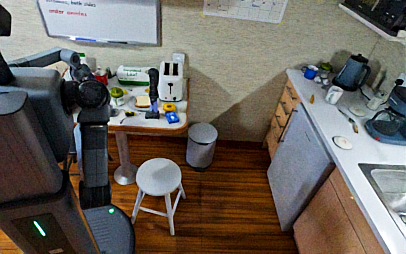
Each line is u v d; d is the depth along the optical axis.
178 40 1.765
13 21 1.652
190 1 1.591
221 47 1.807
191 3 1.599
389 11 1.205
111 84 1.806
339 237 1.240
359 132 1.415
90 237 1.103
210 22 1.684
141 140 2.424
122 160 1.931
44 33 1.709
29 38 1.730
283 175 1.862
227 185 2.133
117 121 1.516
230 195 2.061
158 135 2.394
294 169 1.691
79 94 0.804
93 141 0.834
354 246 1.135
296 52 1.844
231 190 2.099
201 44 1.789
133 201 1.926
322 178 1.385
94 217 1.532
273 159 2.083
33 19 1.645
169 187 1.539
